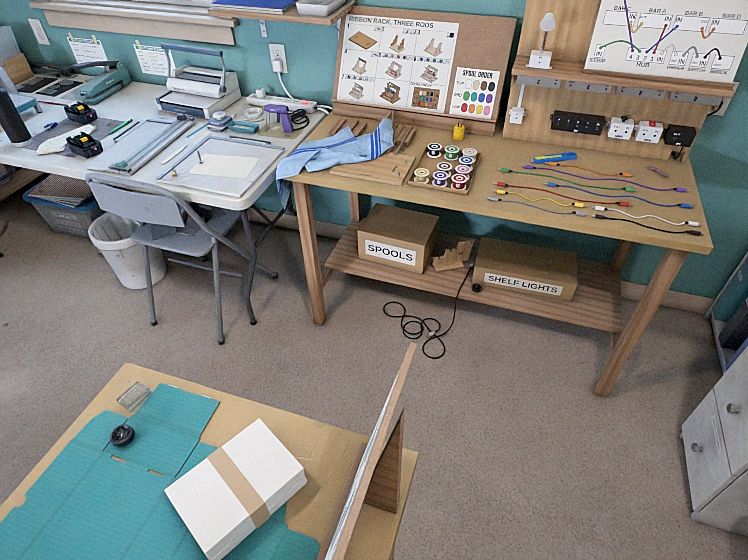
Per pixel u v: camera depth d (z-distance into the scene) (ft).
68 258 8.254
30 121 6.663
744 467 4.248
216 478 2.570
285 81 6.872
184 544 2.509
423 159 5.359
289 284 7.708
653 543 4.876
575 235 6.995
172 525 2.579
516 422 5.880
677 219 4.501
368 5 5.835
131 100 7.131
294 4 5.660
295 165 5.199
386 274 6.800
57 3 7.169
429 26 5.570
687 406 6.007
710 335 6.826
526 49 5.008
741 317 6.031
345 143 5.542
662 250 6.707
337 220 8.308
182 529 2.563
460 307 7.289
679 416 5.908
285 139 6.174
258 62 6.813
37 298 7.558
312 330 6.998
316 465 2.819
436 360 6.576
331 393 6.217
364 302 7.394
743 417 4.390
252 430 2.770
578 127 5.209
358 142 5.497
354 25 5.811
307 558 2.453
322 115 6.678
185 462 2.843
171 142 6.159
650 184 4.939
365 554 2.472
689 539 4.898
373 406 6.070
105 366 6.581
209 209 6.640
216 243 6.170
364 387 6.277
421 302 7.376
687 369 6.410
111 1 7.083
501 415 5.952
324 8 5.303
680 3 4.270
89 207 8.001
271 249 8.352
